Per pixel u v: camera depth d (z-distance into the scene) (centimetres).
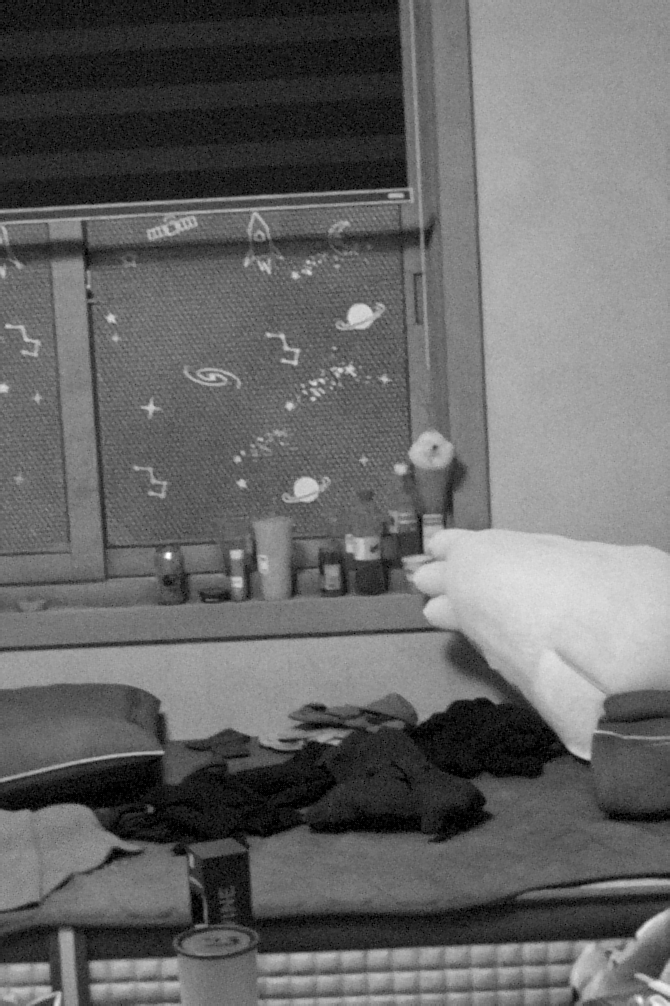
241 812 343.8
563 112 408.4
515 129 409.1
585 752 378.9
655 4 405.0
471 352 414.1
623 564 389.9
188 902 313.6
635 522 419.7
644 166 409.6
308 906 312.0
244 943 218.4
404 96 421.4
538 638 385.8
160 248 441.1
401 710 397.6
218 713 427.4
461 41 405.5
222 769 383.6
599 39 406.3
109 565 436.6
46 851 339.5
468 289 412.3
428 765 345.9
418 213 424.7
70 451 430.2
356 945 313.7
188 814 340.2
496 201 411.2
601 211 411.0
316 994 314.9
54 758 358.9
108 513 444.7
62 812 346.0
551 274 413.0
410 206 424.5
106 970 315.2
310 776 363.0
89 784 363.1
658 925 296.1
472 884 314.0
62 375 428.0
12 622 424.2
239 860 277.0
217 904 276.3
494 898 311.0
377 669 425.3
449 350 414.2
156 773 389.6
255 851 335.5
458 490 418.1
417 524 428.2
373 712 398.3
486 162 410.2
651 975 296.8
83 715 369.3
